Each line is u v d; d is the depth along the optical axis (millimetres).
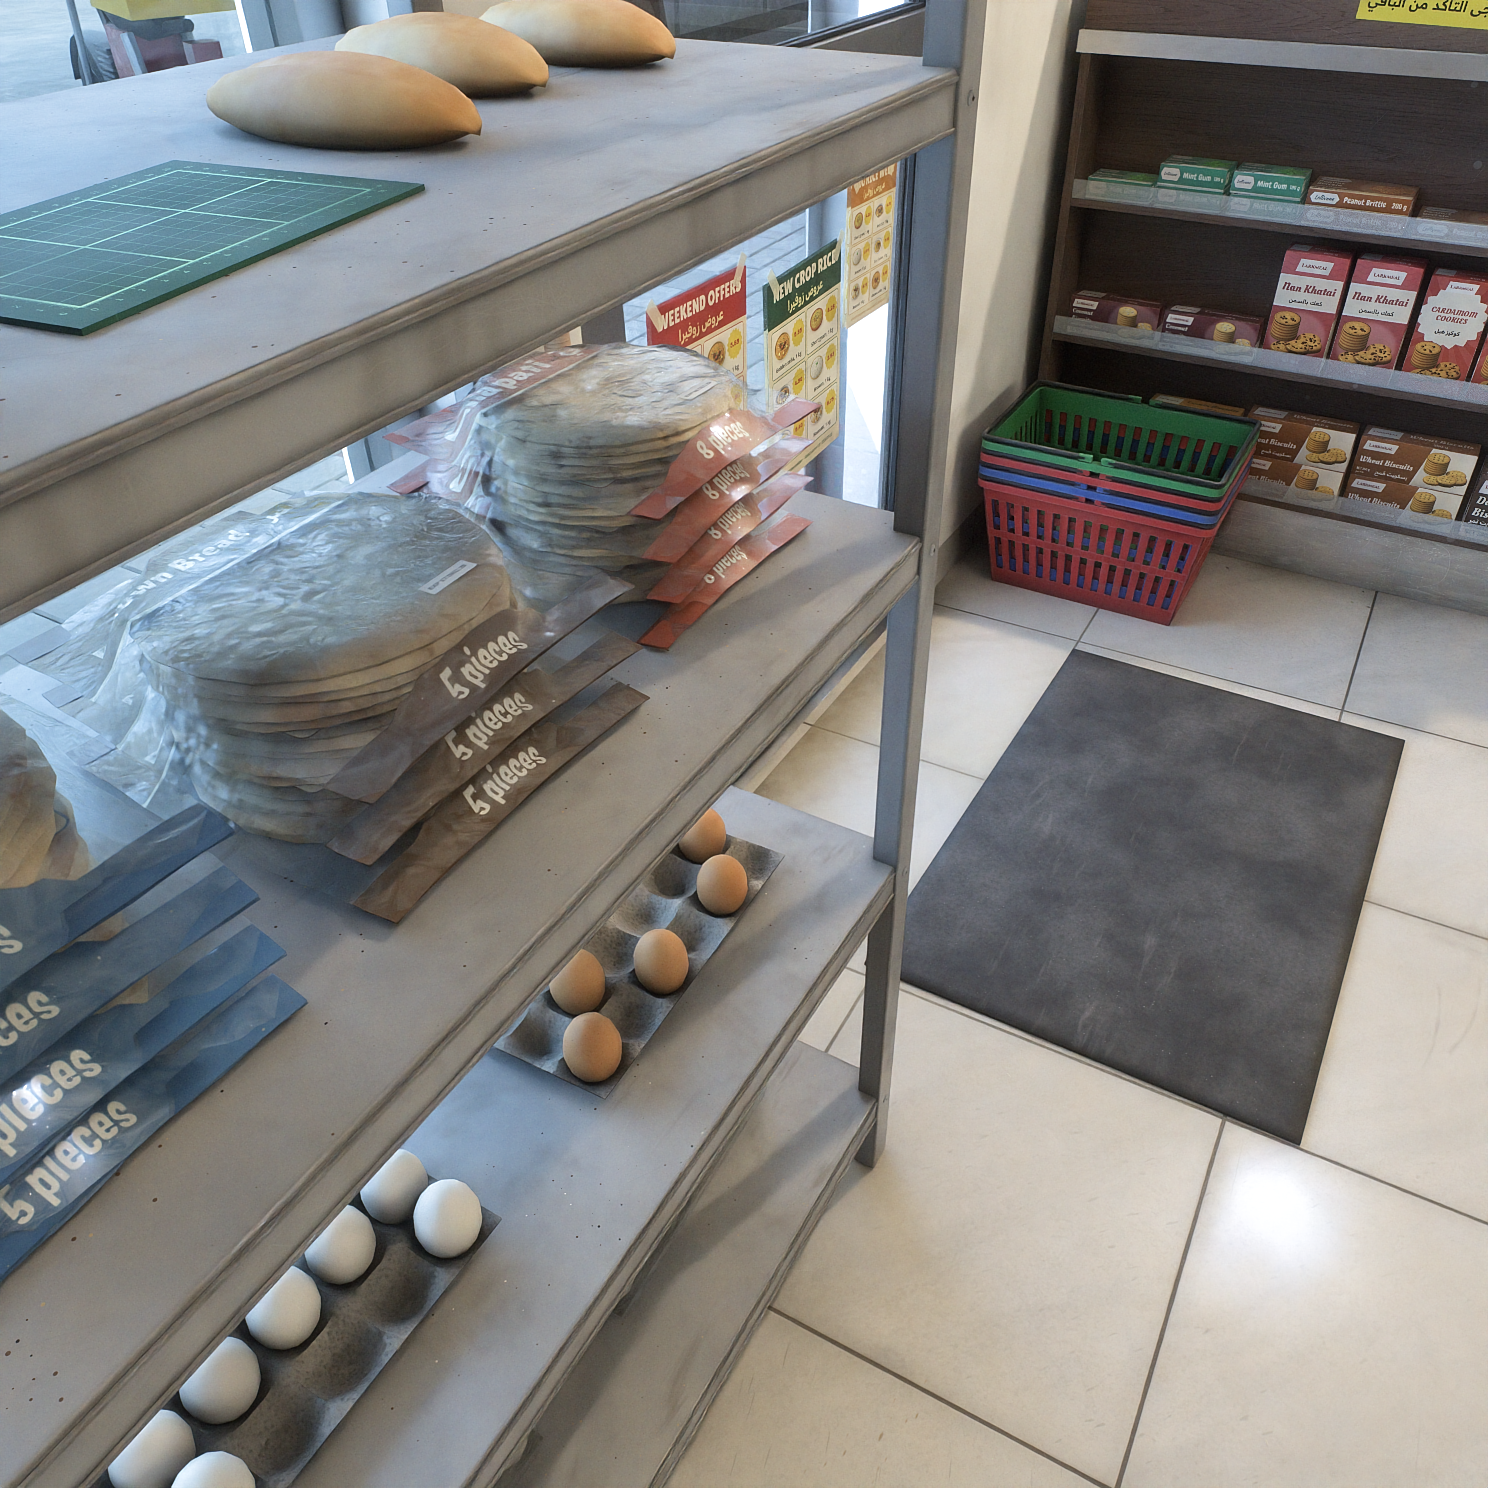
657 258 497
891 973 1173
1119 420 2322
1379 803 1834
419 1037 531
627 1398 1054
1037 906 1678
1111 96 2186
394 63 565
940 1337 1220
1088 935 1634
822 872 1077
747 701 723
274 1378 718
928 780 1903
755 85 663
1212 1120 1412
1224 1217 1317
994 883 1715
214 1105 506
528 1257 799
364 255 429
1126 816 1821
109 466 316
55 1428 406
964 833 1798
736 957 1001
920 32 1674
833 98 632
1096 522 2169
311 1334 751
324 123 547
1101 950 1613
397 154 550
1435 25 1809
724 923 1001
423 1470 698
